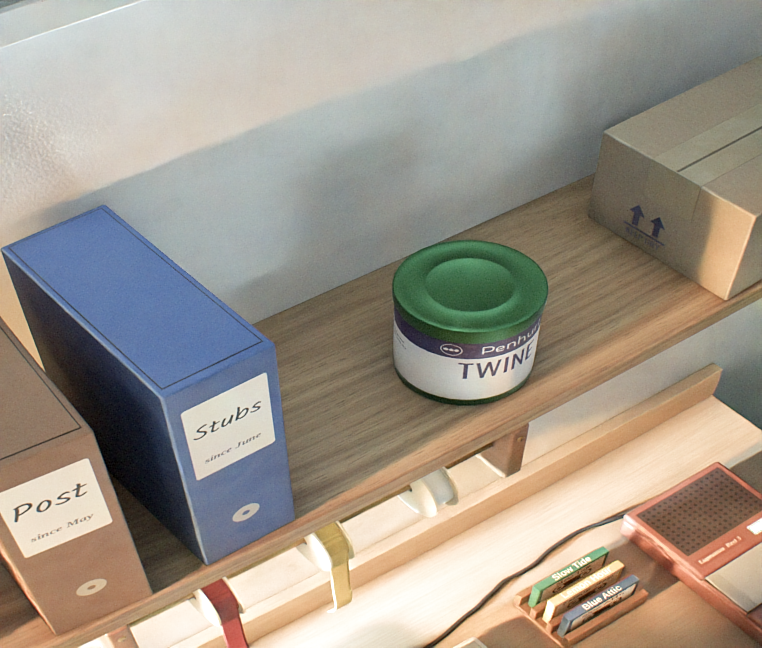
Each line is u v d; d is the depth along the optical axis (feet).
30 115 2.613
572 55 3.517
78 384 2.868
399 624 5.047
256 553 3.053
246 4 2.729
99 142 2.775
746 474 5.560
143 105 2.771
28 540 2.498
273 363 2.541
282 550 3.882
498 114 3.520
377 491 3.175
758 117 3.610
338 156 3.265
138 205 2.983
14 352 2.484
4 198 2.733
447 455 3.251
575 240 3.786
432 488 3.978
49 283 2.620
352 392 3.379
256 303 3.514
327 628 5.036
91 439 2.358
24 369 2.452
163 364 2.461
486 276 3.209
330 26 2.918
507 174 3.754
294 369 3.438
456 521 5.236
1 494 2.339
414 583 5.188
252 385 2.552
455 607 5.102
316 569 4.996
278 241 3.375
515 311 3.122
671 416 5.781
